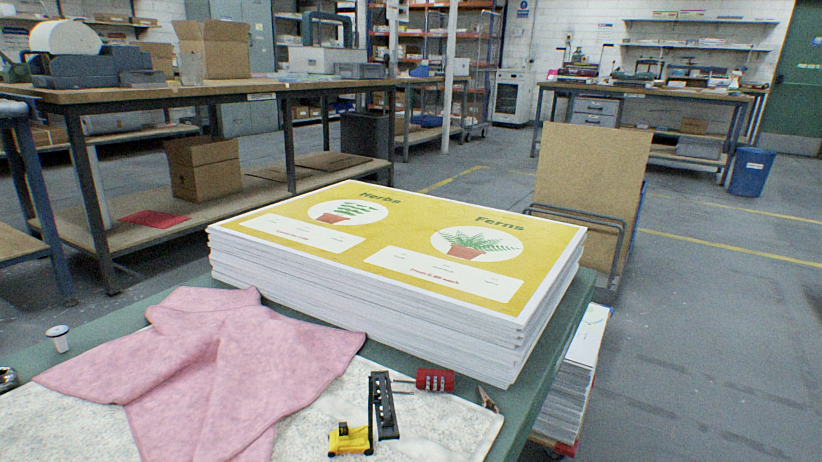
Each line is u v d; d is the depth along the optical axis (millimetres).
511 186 4073
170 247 2537
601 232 2178
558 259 567
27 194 2219
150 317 525
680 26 6405
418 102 8877
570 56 7257
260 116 6055
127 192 3451
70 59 1780
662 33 6542
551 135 2156
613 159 2050
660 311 2097
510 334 436
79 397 414
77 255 2390
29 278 2134
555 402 1165
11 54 4034
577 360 1105
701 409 1498
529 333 468
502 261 555
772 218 3522
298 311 583
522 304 459
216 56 2637
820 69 5902
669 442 1360
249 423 388
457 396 448
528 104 7644
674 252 2779
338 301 539
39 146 3834
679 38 6456
